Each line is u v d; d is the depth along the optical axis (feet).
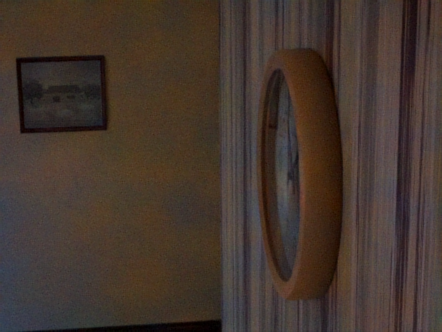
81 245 10.859
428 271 2.511
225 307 6.249
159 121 10.616
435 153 2.423
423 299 2.558
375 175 2.927
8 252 10.786
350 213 3.220
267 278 4.751
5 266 10.821
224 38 5.778
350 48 3.133
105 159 10.652
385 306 2.887
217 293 11.176
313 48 3.621
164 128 10.640
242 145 5.309
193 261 11.050
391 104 2.747
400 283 2.740
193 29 10.414
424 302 2.551
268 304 4.756
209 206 10.913
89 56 10.252
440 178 2.397
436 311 2.466
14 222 10.711
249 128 5.065
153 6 10.309
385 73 2.788
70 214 10.758
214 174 10.829
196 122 10.664
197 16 10.385
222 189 6.144
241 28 5.171
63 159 10.600
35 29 10.232
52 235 10.794
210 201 10.900
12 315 10.968
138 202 10.811
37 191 10.655
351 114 3.156
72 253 10.870
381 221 2.889
